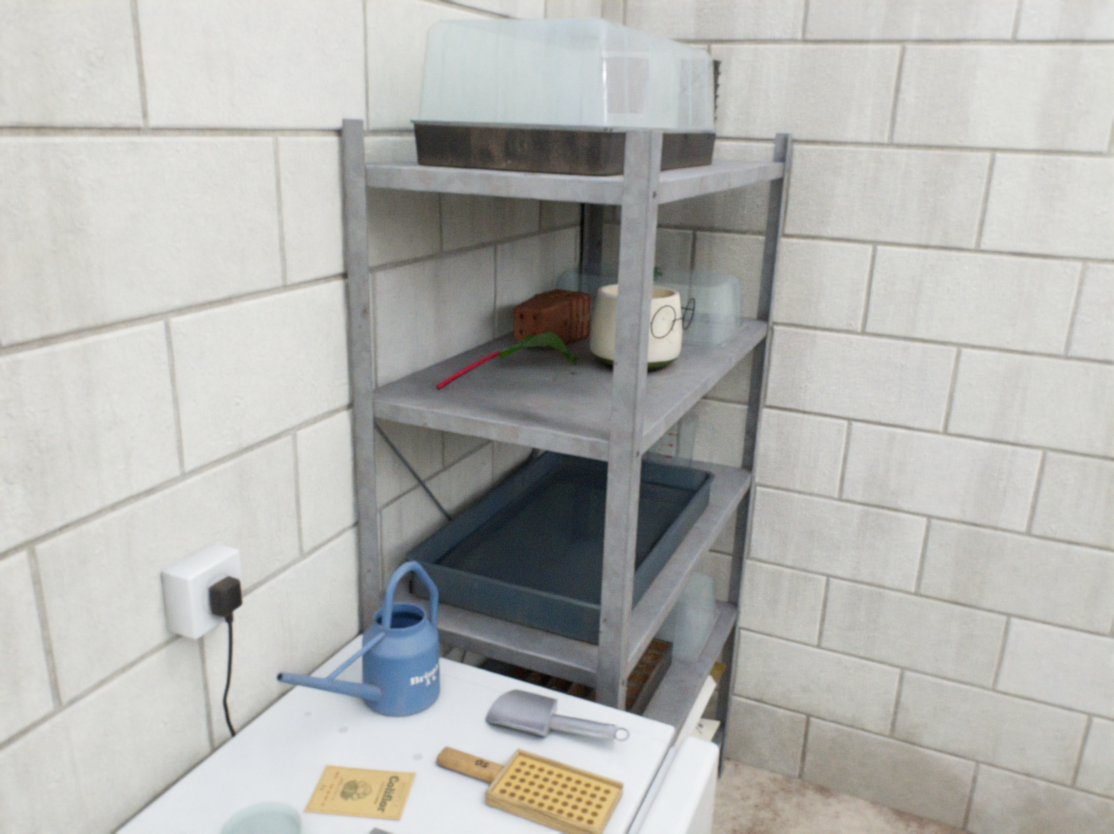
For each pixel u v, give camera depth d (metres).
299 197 1.188
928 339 1.926
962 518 1.999
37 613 0.928
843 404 2.035
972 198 1.817
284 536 1.271
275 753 1.136
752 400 2.063
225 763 1.115
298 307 1.221
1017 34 1.712
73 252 0.897
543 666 1.349
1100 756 2.018
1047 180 1.756
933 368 1.937
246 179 1.097
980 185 1.805
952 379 1.932
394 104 1.352
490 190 1.170
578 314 1.708
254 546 1.215
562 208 1.981
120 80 0.914
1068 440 1.868
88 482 0.954
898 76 1.816
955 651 2.088
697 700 2.024
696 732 2.164
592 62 2.006
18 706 0.919
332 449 1.341
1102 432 1.838
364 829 1.020
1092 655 1.966
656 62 1.996
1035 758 2.080
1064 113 1.715
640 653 1.397
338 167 1.253
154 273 0.992
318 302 1.258
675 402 1.379
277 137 1.138
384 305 1.407
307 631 1.353
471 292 1.658
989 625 2.039
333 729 1.184
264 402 1.189
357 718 1.207
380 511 1.499
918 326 1.926
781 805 2.260
